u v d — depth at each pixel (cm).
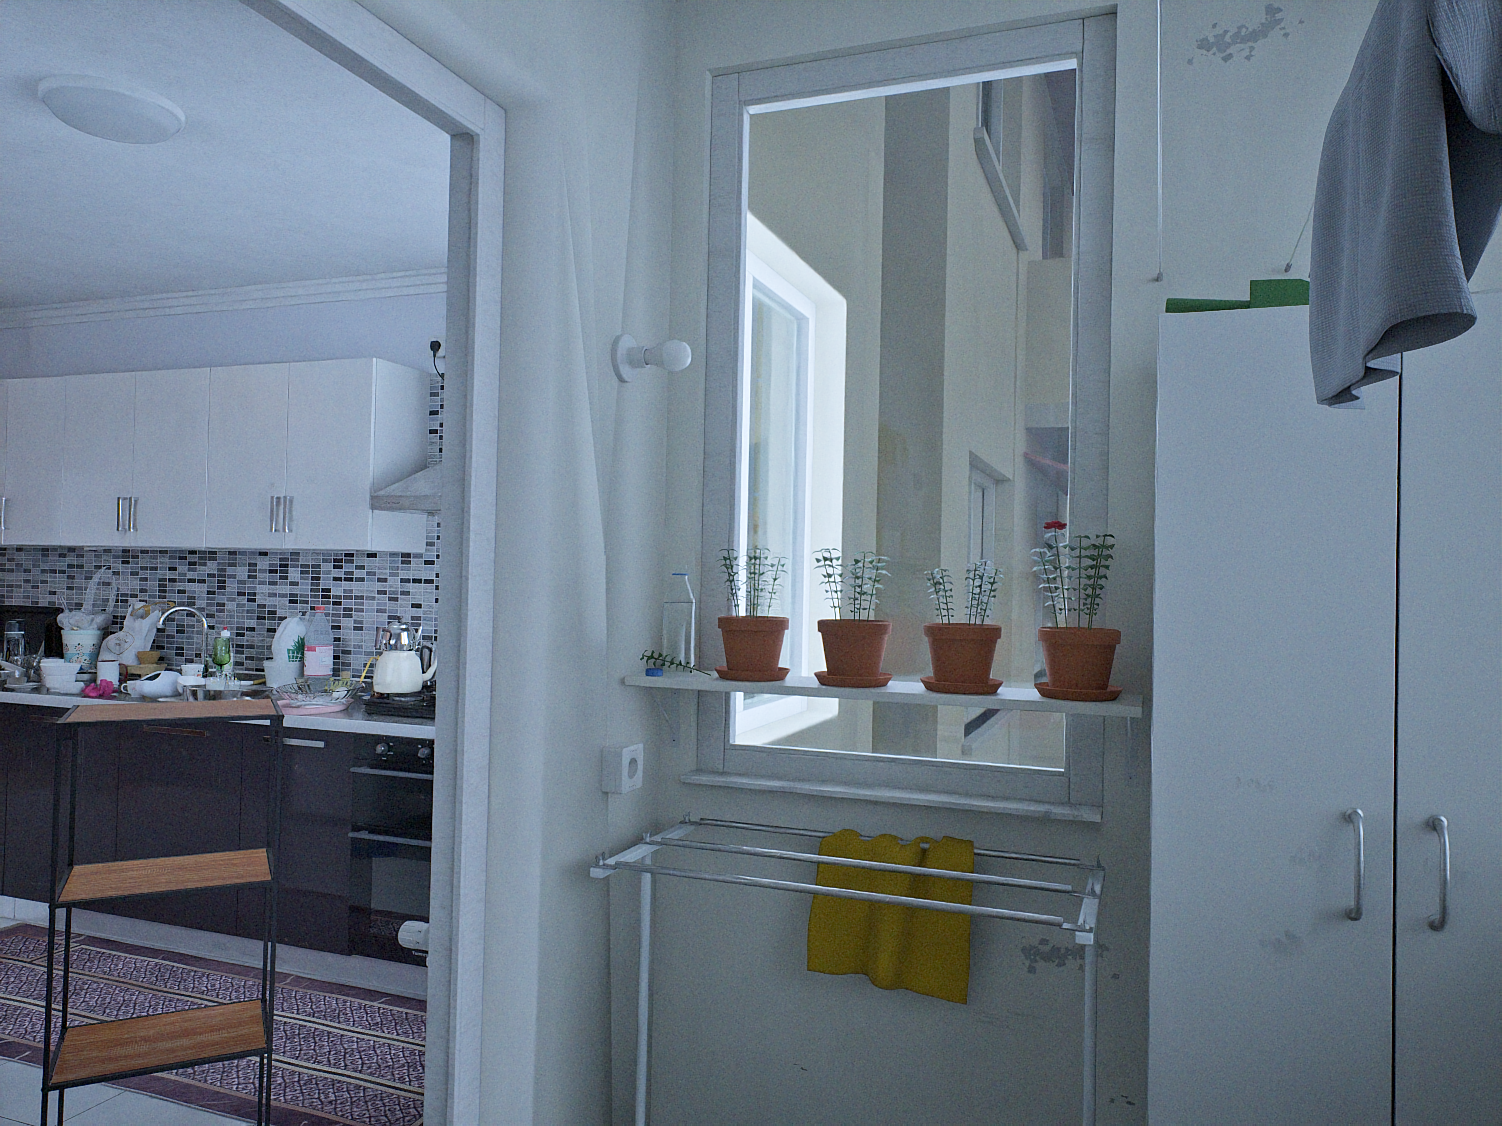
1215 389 149.4
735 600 220.3
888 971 193.1
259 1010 243.9
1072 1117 190.1
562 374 182.4
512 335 181.8
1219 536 148.8
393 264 418.5
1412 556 140.7
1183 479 150.6
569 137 183.5
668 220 220.4
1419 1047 139.2
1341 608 143.4
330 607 444.9
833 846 199.8
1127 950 187.5
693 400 219.1
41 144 307.3
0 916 427.2
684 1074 216.3
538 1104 178.9
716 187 221.7
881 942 193.9
